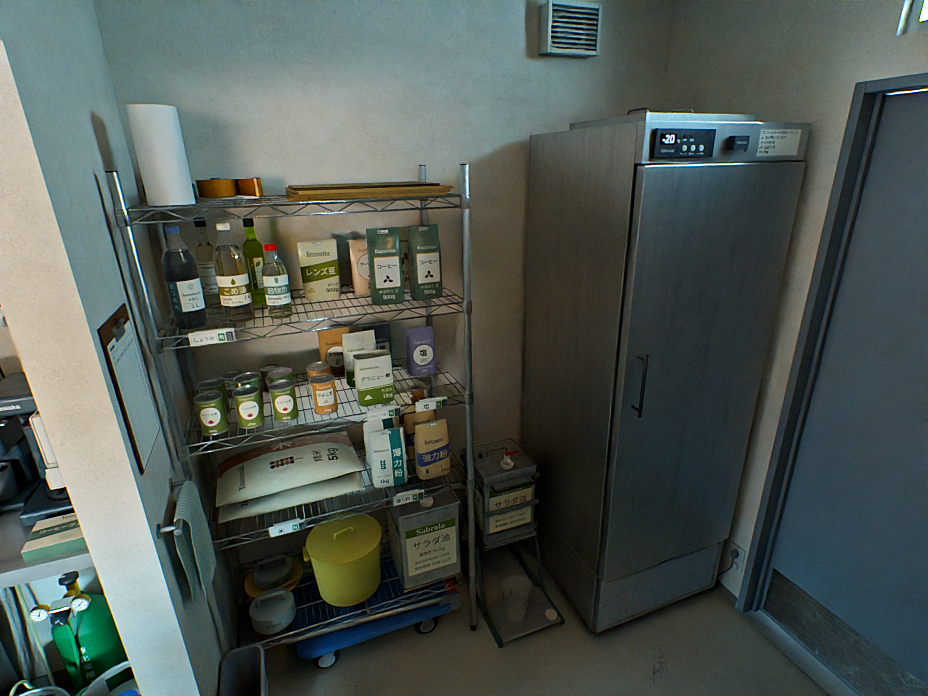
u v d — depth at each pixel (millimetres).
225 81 1530
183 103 1510
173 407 1356
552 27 1826
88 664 1668
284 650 2007
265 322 1803
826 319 1672
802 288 1673
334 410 1579
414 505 1852
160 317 1567
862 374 1613
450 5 1691
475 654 1975
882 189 1486
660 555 1930
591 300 1655
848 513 1722
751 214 1536
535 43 1835
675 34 2000
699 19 1887
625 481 1719
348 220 1795
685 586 2096
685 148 1365
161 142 1208
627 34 1953
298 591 2094
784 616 2022
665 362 1605
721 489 1937
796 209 1652
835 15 1462
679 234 1458
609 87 1997
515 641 2025
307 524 2135
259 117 1593
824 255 1591
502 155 1926
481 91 1820
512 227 2039
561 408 1946
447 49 1732
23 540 1247
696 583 2114
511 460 2043
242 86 1550
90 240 1050
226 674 1582
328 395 1549
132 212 1430
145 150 1205
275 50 1552
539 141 1807
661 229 1429
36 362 952
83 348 973
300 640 1878
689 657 1946
